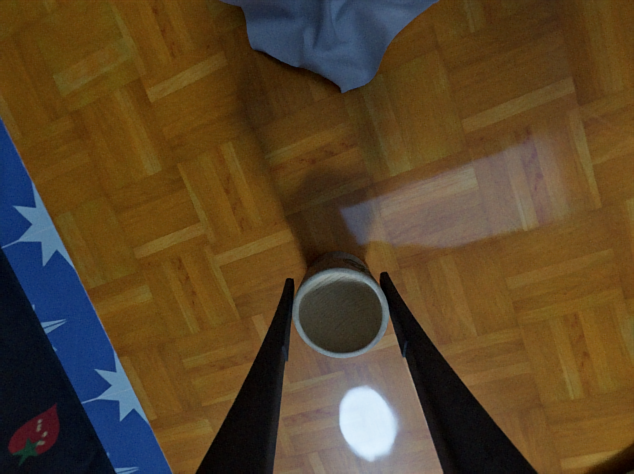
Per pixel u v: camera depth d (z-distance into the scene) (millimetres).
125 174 184
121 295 200
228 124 170
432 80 152
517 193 157
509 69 147
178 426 214
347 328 147
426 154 159
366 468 199
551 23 142
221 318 194
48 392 206
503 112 151
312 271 133
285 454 206
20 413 188
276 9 145
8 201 201
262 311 189
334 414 195
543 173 153
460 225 163
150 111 175
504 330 170
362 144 163
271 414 83
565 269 160
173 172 180
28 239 205
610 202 152
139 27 167
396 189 164
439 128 156
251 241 181
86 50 174
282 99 164
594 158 149
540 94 147
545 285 163
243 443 75
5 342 193
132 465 229
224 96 168
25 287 212
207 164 176
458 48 148
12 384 189
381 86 156
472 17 145
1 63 182
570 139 149
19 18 175
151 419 216
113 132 180
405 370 183
